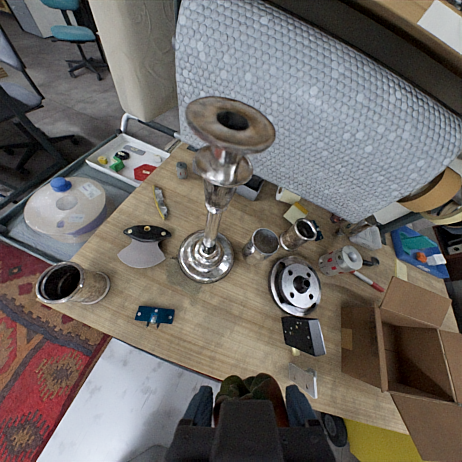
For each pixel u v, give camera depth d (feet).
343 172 0.917
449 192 0.852
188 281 1.095
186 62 0.678
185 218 1.302
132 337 0.876
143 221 1.199
